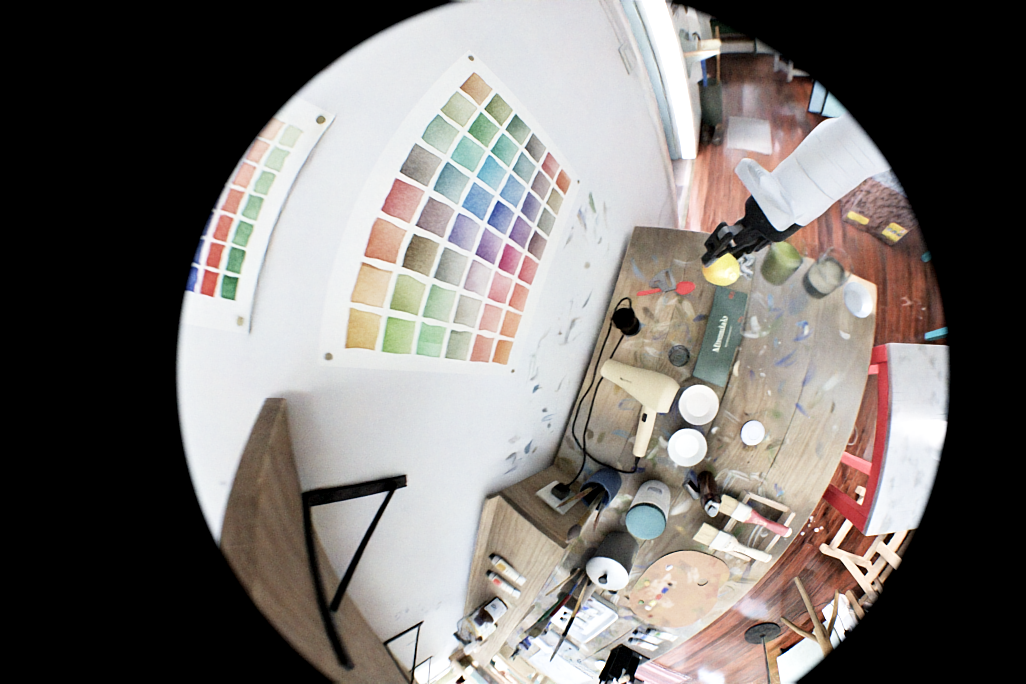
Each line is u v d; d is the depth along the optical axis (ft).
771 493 0.993
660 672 2.614
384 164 0.350
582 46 0.458
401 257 0.545
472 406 1.065
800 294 0.962
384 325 0.582
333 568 0.470
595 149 1.029
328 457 0.494
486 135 0.532
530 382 1.413
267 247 0.199
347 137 0.222
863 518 0.472
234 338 0.180
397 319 0.615
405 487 0.822
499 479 1.482
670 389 1.283
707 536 1.096
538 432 1.724
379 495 0.703
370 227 0.421
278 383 0.321
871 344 0.614
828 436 0.803
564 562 1.843
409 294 0.620
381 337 0.586
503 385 1.211
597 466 1.766
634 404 1.647
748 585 0.894
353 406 0.561
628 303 1.723
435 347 0.781
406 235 0.526
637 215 1.879
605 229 1.495
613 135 1.089
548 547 1.089
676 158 3.883
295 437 0.382
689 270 1.448
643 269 1.660
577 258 1.352
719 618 2.495
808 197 0.295
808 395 0.927
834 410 0.794
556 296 1.323
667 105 2.431
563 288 1.350
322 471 0.473
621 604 1.441
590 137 0.943
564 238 1.175
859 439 1.730
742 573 0.956
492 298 0.930
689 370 1.434
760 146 2.527
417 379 0.766
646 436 1.455
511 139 0.615
